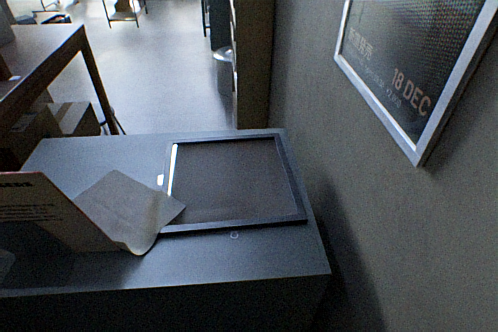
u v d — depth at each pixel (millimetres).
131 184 797
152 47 3818
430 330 429
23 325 661
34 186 407
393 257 521
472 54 314
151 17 4815
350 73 627
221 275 608
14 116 951
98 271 610
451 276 383
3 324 649
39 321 654
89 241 589
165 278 602
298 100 1137
